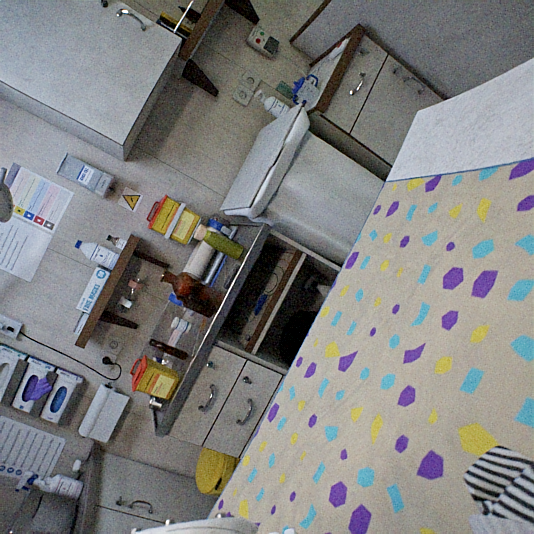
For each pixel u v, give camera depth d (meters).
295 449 0.609
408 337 0.507
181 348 1.549
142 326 1.752
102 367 1.723
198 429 1.382
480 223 0.475
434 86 1.523
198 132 1.688
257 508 0.616
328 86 1.362
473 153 0.543
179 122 1.662
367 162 1.587
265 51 1.675
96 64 1.210
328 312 0.707
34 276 1.603
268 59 1.717
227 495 0.717
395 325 0.540
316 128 1.521
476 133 0.556
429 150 0.644
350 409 0.542
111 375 1.749
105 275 1.537
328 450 0.541
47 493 1.478
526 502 0.301
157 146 1.653
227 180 1.753
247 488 0.671
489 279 0.428
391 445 0.447
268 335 1.903
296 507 0.537
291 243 1.390
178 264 1.752
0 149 1.494
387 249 0.635
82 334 1.523
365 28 1.408
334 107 1.403
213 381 1.370
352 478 0.475
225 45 1.659
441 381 0.426
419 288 0.529
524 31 1.254
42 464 1.722
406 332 0.514
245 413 1.421
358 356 0.581
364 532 0.424
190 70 1.535
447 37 1.309
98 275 1.530
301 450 0.594
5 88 1.222
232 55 1.674
